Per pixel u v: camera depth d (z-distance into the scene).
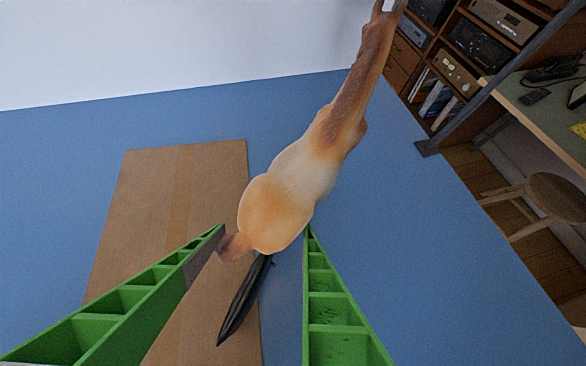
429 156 0.624
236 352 0.375
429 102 1.708
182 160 0.576
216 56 0.665
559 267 1.299
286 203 0.128
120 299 0.096
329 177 0.142
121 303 0.096
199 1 0.537
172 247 0.460
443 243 0.497
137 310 0.083
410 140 0.657
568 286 1.245
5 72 0.560
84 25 0.519
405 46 1.759
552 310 0.436
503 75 0.413
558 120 0.897
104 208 0.502
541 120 0.892
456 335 0.407
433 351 0.393
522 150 1.494
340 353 0.073
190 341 0.380
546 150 1.372
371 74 0.120
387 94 0.766
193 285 0.425
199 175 0.555
